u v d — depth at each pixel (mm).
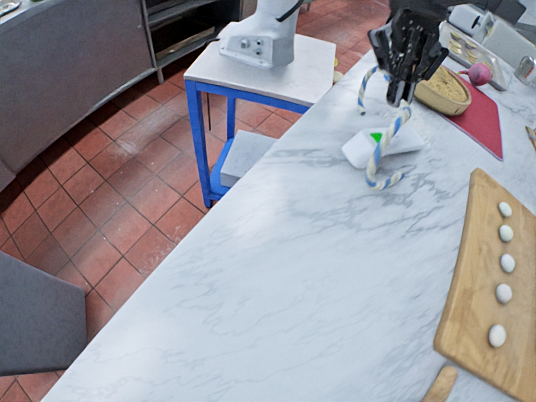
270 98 609
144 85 1671
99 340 208
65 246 1044
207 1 1491
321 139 372
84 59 1072
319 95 605
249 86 592
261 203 307
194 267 260
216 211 296
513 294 254
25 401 655
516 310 242
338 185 333
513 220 320
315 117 396
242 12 1804
